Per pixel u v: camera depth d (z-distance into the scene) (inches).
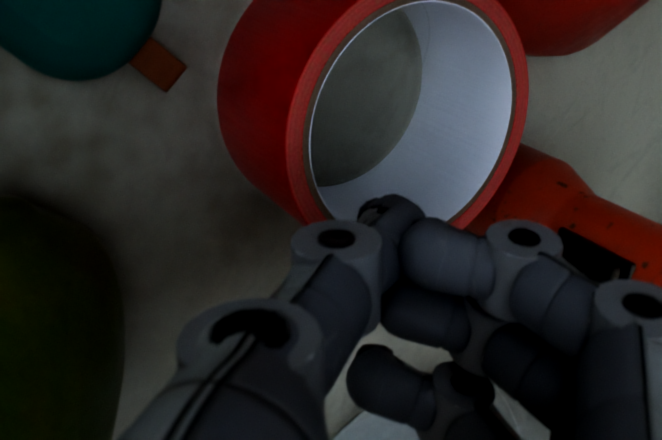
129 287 9.84
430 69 11.05
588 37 11.71
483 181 9.95
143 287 9.95
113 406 8.19
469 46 9.93
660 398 4.36
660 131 15.13
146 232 9.70
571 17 11.02
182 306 10.38
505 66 9.50
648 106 14.63
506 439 6.10
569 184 11.31
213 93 9.54
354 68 10.58
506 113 9.83
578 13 10.94
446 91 10.83
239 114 9.01
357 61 10.57
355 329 5.15
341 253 5.52
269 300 4.77
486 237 5.81
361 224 5.96
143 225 9.64
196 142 9.65
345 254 5.50
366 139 11.13
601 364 4.61
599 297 5.11
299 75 7.88
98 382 7.67
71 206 9.04
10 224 7.28
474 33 9.55
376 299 5.75
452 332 6.30
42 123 8.53
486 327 6.19
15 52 7.28
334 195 10.68
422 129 11.20
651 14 13.72
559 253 5.66
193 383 3.70
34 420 7.17
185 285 10.29
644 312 4.95
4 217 7.30
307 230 5.86
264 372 3.86
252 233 10.60
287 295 5.15
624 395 4.28
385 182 10.96
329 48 7.96
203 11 9.11
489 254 5.74
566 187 11.25
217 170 9.95
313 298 4.94
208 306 10.62
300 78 7.89
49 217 7.76
